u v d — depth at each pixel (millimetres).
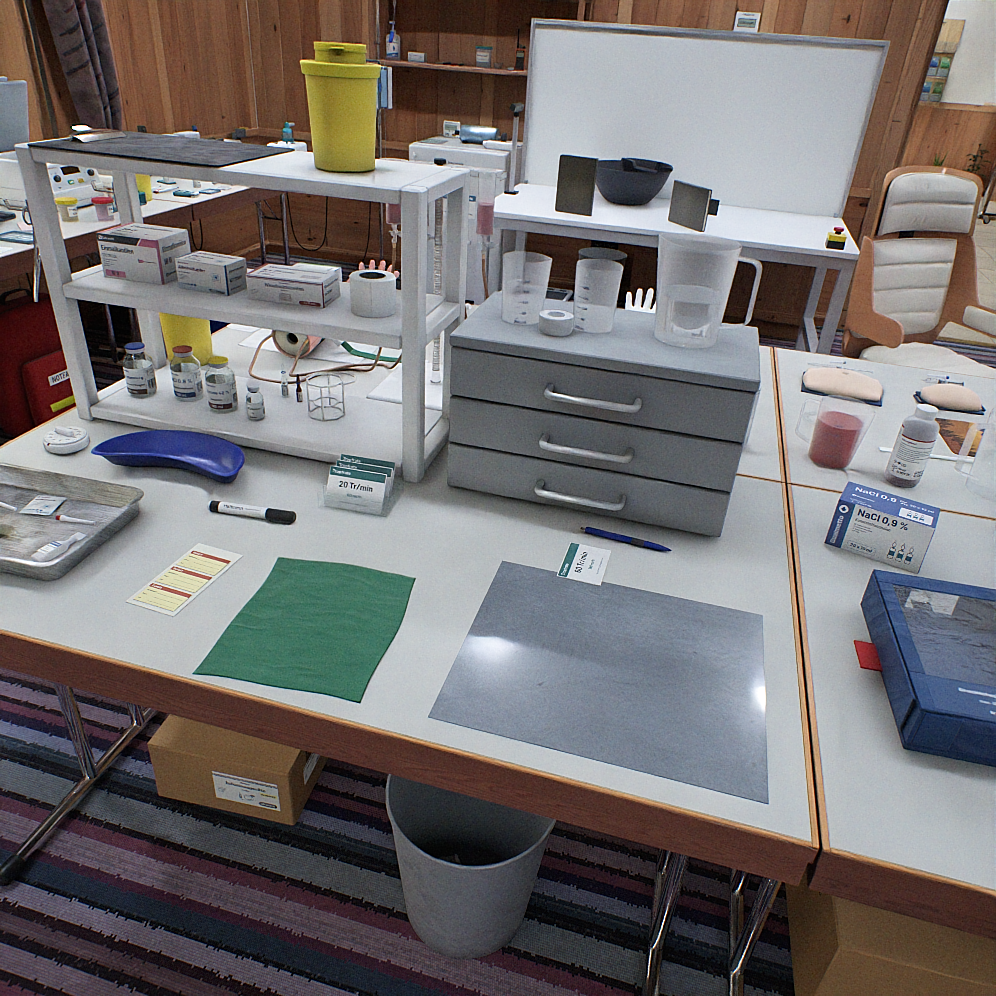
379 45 4196
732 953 1361
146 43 3937
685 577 1106
